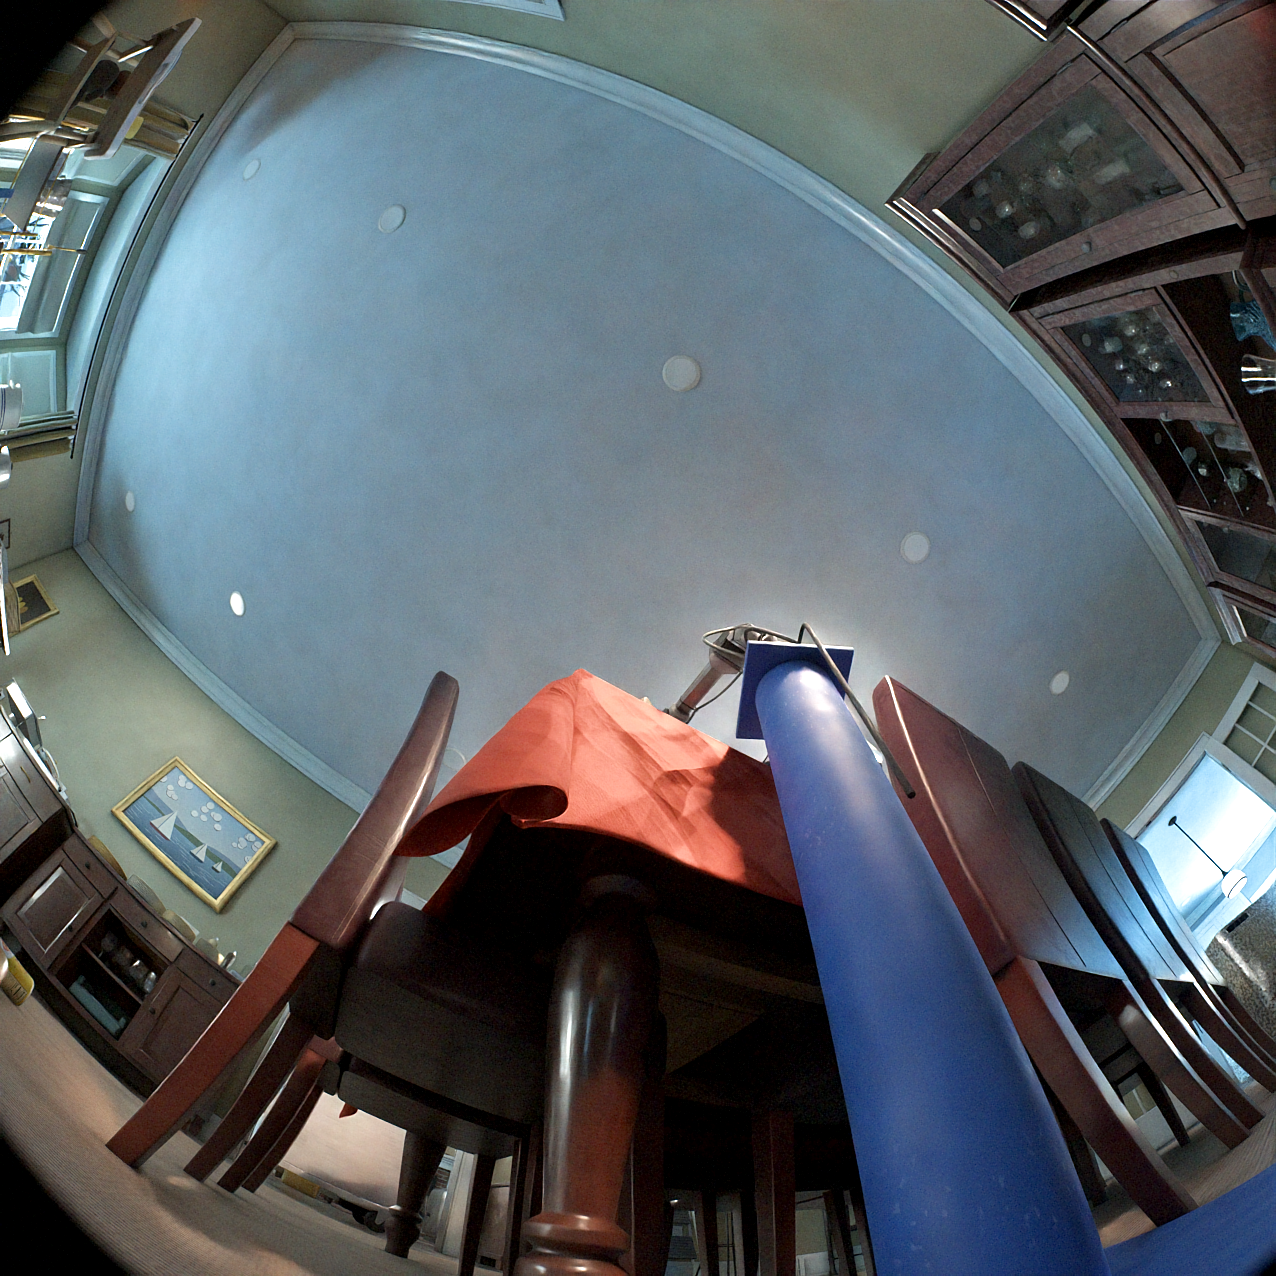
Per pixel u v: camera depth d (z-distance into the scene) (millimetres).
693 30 1125
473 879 819
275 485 2453
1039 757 3158
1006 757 3144
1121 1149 164
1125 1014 428
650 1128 410
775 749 590
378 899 511
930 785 695
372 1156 1188
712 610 2763
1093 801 3262
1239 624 1816
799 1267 1376
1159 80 277
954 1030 212
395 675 2889
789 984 845
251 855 2247
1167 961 582
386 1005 437
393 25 1263
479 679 2897
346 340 2192
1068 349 1448
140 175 1140
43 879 799
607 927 482
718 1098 1082
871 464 2496
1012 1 297
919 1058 205
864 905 326
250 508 2491
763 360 2320
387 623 2772
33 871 815
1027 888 580
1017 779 1017
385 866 535
